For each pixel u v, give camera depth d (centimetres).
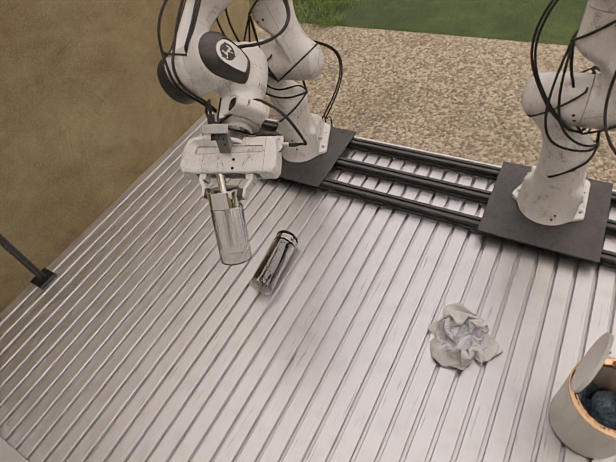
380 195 131.6
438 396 93.8
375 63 328.2
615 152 72.9
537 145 243.1
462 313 101.6
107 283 130.6
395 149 143.0
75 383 110.6
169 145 264.9
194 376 106.4
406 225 125.7
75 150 211.8
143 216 147.3
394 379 97.8
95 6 199.9
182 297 122.6
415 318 107.8
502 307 105.7
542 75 92.1
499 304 105.1
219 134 78.2
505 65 298.7
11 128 183.1
